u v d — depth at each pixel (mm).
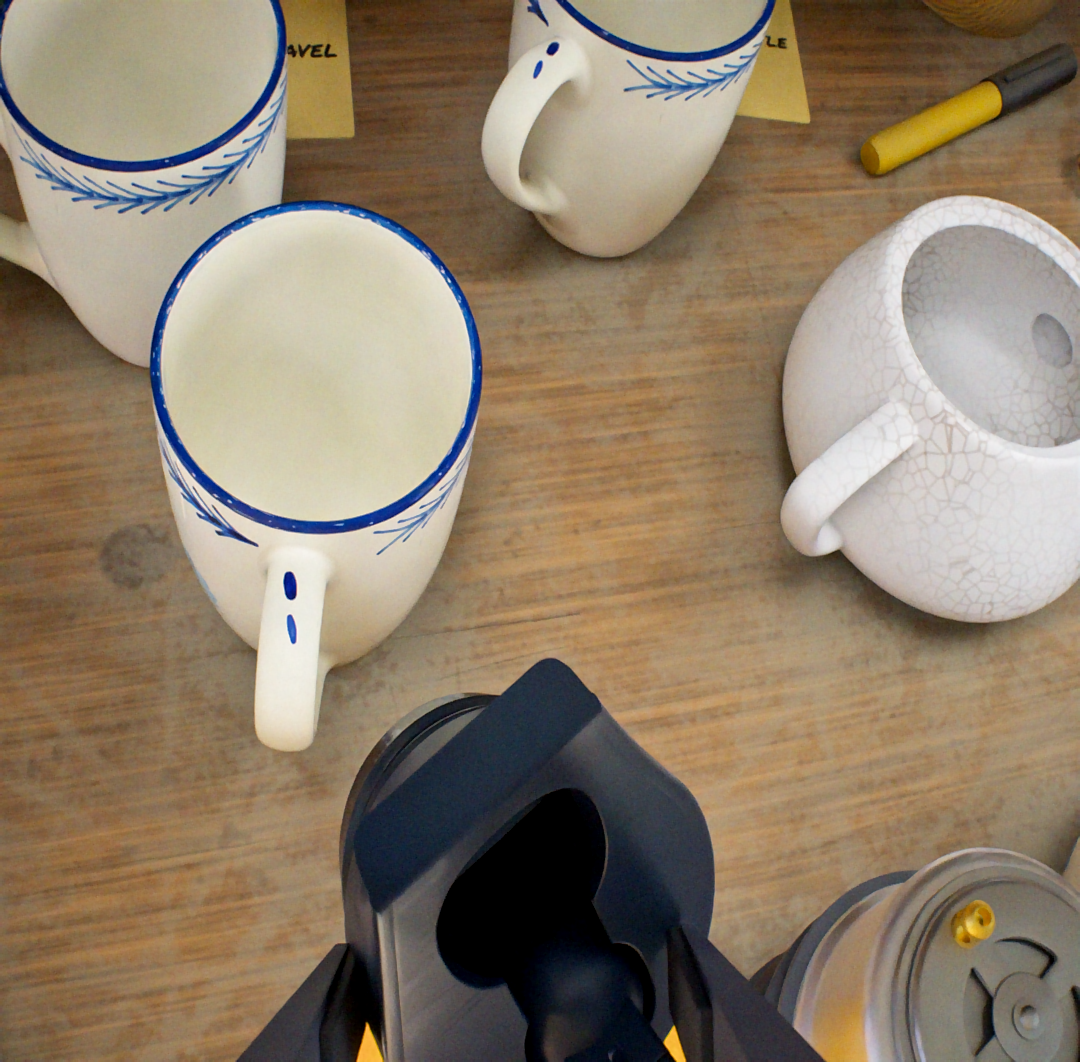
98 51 426
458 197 512
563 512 463
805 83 575
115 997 369
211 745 406
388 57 536
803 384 450
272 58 406
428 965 160
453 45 546
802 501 401
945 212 449
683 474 478
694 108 434
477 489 460
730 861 421
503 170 421
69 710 401
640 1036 184
